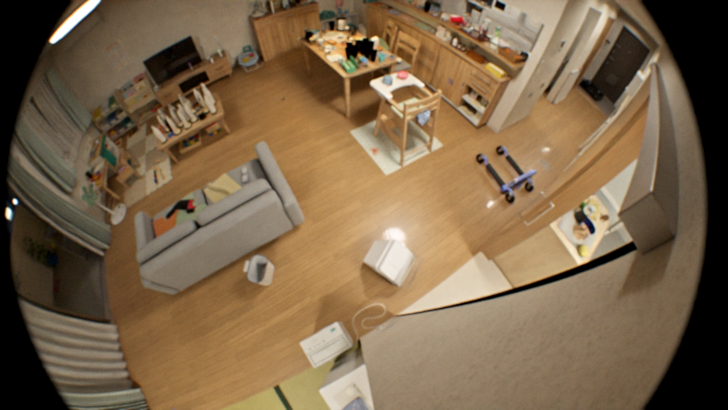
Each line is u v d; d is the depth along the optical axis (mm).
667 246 111
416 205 2496
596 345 125
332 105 3220
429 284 2121
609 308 147
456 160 2777
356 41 2634
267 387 1689
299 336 1911
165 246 1531
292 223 2204
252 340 1877
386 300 2061
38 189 1111
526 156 2843
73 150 1996
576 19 1566
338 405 989
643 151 206
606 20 1936
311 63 3777
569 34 1775
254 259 2018
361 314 2006
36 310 720
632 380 61
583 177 1008
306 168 2716
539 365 170
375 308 2030
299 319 1980
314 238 2333
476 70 2490
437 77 3148
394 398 330
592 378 99
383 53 2681
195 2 2537
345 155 2799
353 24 4359
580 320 176
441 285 2113
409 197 2540
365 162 2751
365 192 2568
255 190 1723
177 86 3170
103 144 2539
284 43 3733
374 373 564
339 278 2155
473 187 2602
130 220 2403
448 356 372
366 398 1007
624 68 3061
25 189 889
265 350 1842
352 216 2441
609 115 3571
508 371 203
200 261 1767
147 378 1581
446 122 3082
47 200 1254
